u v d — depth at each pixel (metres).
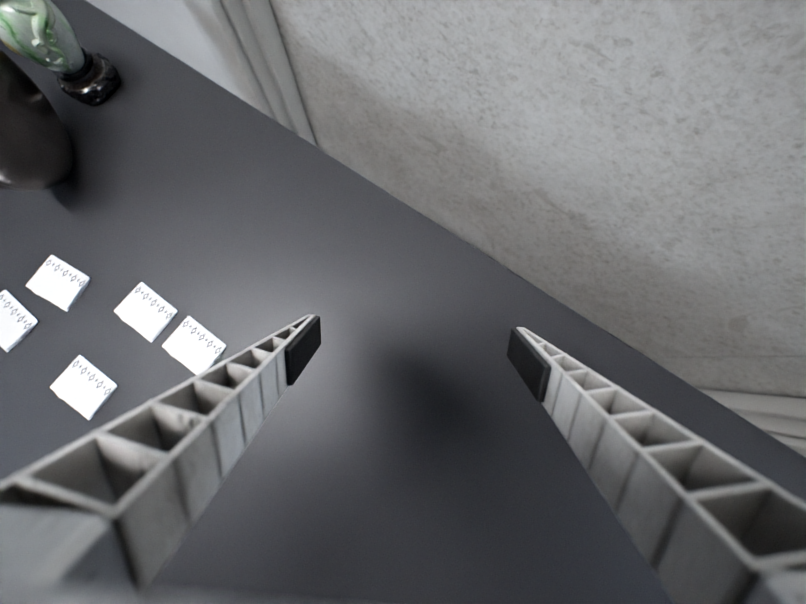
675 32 0.199
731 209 0.271
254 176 0.225
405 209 0.225
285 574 0.185
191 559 0.185
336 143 0.573
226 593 0.182
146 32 0.514
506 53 0.269
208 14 0.354
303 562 0.186
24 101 0.192
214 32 0.377
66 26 0.196
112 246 0.214
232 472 0.193
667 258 0.357
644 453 0.055
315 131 0.580
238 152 0.228
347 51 0.370
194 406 0.072
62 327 0.204
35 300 0.206
